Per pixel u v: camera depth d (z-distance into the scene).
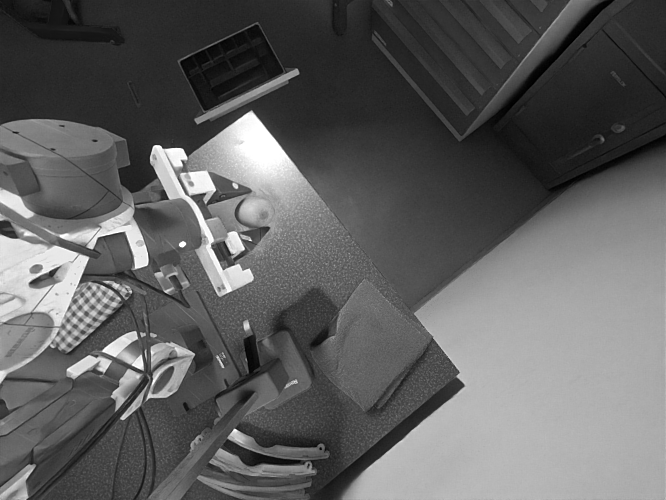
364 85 1.453
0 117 1.437
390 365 0.484
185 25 1.485
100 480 0.480
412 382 0.495
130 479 0.480
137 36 1.479
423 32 1.145
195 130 1.430
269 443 0.485
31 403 0.275
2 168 0.154
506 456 0.346
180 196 0.280
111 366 0.334
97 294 0.488
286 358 0.466
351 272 0.513
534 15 0.788
